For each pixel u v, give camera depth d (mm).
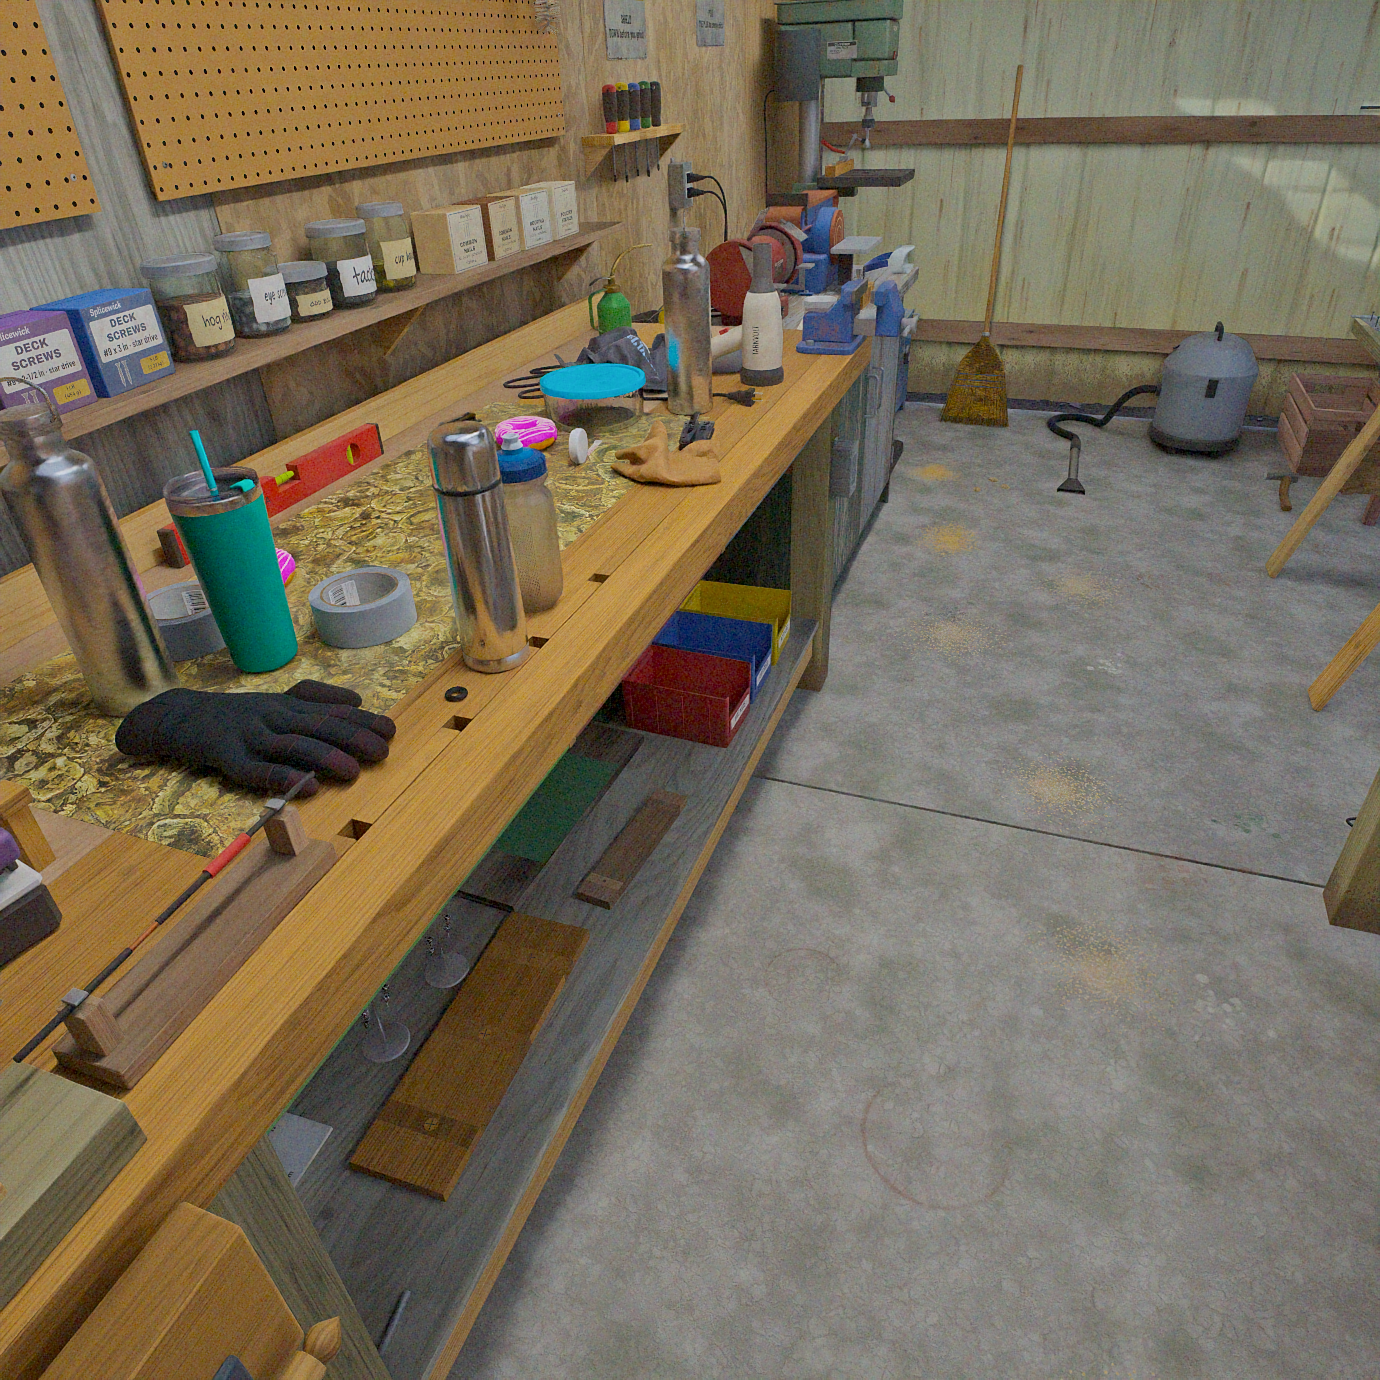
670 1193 1409
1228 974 1693
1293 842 1965
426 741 889
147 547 1229
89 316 1054
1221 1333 1214
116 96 1144
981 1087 1532
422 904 767
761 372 1801
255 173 1334
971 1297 1269
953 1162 1429
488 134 1831
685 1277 1308
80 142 1113
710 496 1362
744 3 3015
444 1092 1302
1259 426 4131
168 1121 569
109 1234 517
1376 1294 1241
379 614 1028
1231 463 3757
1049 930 1800
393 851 764
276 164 1366
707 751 1959
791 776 2224
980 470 3796
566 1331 1256
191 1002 626
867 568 3108
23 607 1085
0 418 797
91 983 583
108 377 1088
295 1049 645
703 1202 1395
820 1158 1444
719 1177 1426
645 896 1624
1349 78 3395
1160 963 1722
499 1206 1185
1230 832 1999
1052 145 3837
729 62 2979
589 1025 1408
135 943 611
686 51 2666
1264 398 4045
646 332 2231
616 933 1557
